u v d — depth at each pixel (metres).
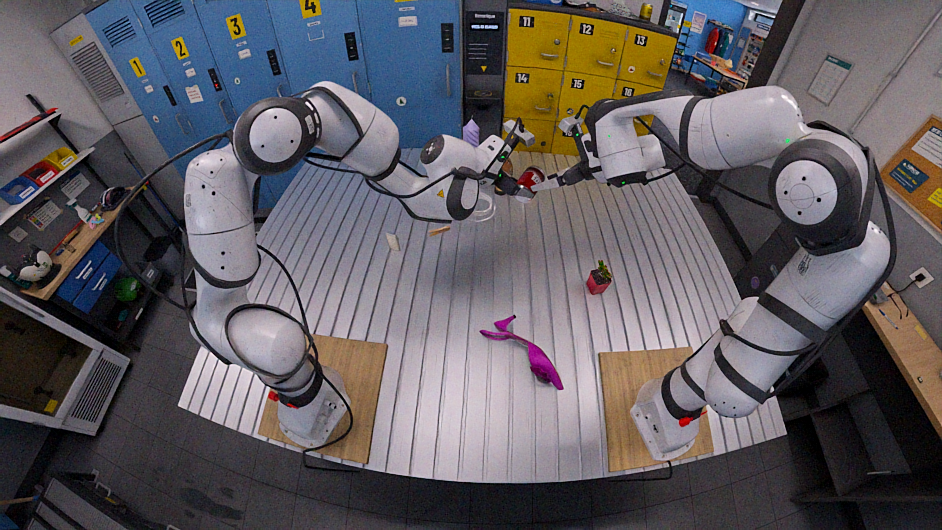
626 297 0.881
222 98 1.387
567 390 0.708
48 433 0.865
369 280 0.920
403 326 0.824
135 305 1.538
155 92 1.248
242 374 0.694
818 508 0.839
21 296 0.832
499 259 0.976
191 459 1.105
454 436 0.639
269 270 0.947
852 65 0.892
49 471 0.786
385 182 0.610
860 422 0.862
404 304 0.869
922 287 0.658
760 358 0.309
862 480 0.686
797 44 1.230
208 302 0.351
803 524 0.812
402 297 0.884
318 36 1.197
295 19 1.105
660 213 1.135
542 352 0.706
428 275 0.935
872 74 0.795
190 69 1.192
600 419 0.657
